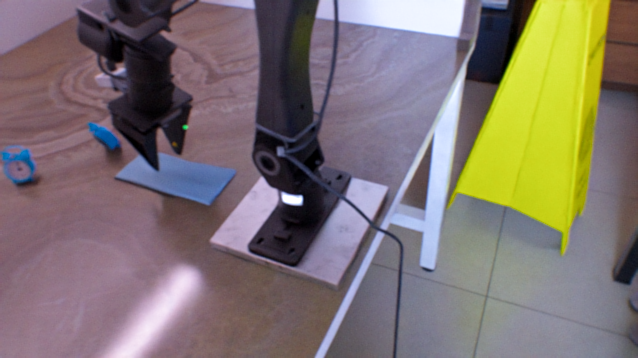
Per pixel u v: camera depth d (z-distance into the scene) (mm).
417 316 1480
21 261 703
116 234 730
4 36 1204
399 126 886
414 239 1704
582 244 1642
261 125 603
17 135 942
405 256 1652
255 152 623
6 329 620
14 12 1212
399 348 1407
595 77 1386
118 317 622
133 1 587
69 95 1042
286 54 519
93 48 686
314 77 1033
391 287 1563
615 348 1366
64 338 605
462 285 1552
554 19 1239
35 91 1063
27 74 1124
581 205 1696
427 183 1910
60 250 714
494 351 1382
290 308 616
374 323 1472
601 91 2301
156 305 632
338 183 744
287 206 672
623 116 2148
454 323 1455
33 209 783
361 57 1084
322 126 901
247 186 791
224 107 969
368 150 840
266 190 757
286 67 532
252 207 731
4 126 968
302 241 662
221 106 972
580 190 1572
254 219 713
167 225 738
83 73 1110
